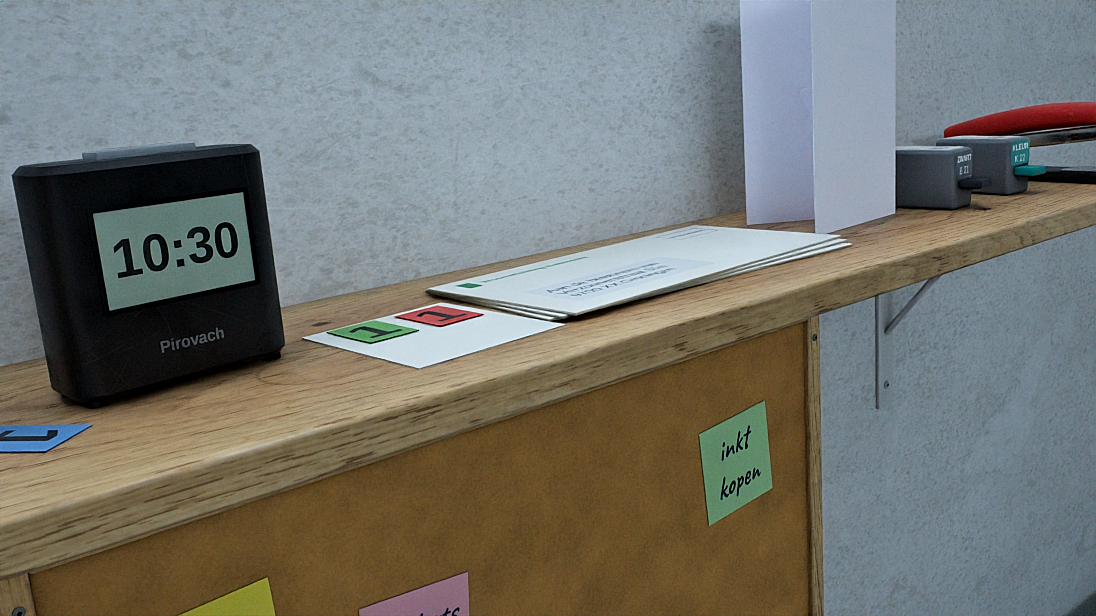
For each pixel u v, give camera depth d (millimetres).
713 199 747
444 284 569
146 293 388
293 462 338
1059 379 1145
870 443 919
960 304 988
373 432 356
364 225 569
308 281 552
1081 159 1111
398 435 363
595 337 432
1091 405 1207
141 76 484
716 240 617
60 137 465
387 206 576
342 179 557
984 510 1071
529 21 622
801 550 853
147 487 308
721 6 727
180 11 491
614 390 692
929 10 892
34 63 455
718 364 756
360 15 551
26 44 452
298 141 538
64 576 480
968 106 952
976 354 1019
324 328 485
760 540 816
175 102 495
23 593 464
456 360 413
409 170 582
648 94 693
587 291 501
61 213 365
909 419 955
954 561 1044
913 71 888
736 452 782
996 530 1094
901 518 968
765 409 797
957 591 1056
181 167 393
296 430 341
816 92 613
